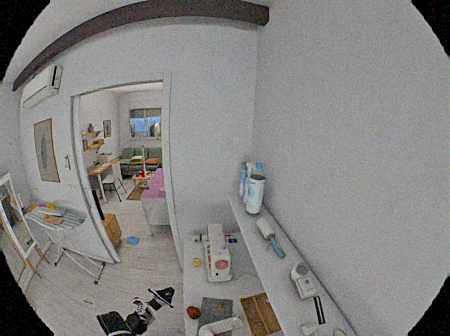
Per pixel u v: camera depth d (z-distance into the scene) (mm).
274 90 780
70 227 771
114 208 2480
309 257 483
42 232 819
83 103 2087
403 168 176
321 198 466
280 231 680
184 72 933
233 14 661
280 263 492
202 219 1340
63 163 861
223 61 959
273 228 704
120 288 1030
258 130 1046
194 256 1027
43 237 807
